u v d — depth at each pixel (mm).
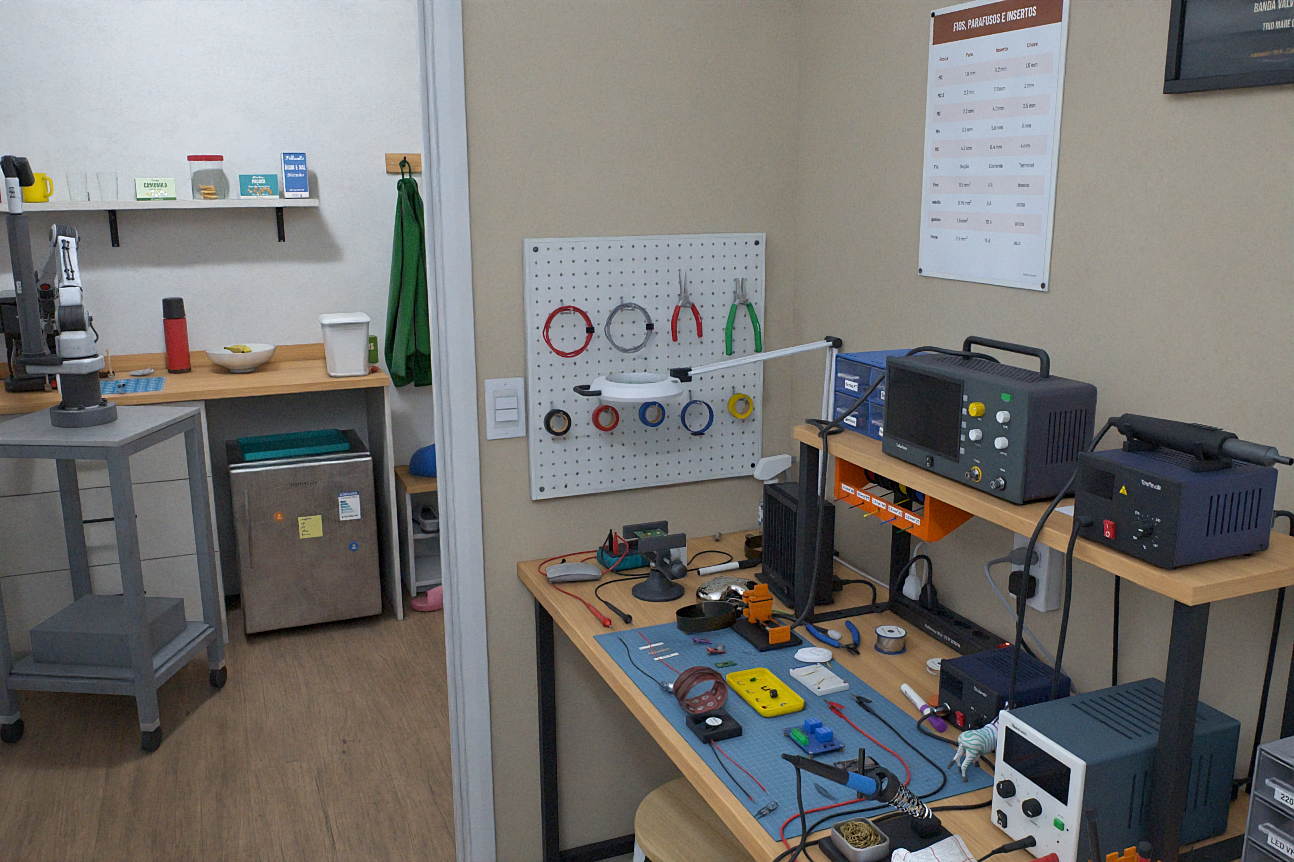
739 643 1811
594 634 1856
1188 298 1393
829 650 1752
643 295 2175
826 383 2179
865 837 1216
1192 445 1162
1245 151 1297
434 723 3199
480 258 2058
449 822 2702
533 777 2335
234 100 3847
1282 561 1170
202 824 2695
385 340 4140
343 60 3955
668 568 1985
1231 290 1333
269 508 3675
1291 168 1244
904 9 1883
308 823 2699
